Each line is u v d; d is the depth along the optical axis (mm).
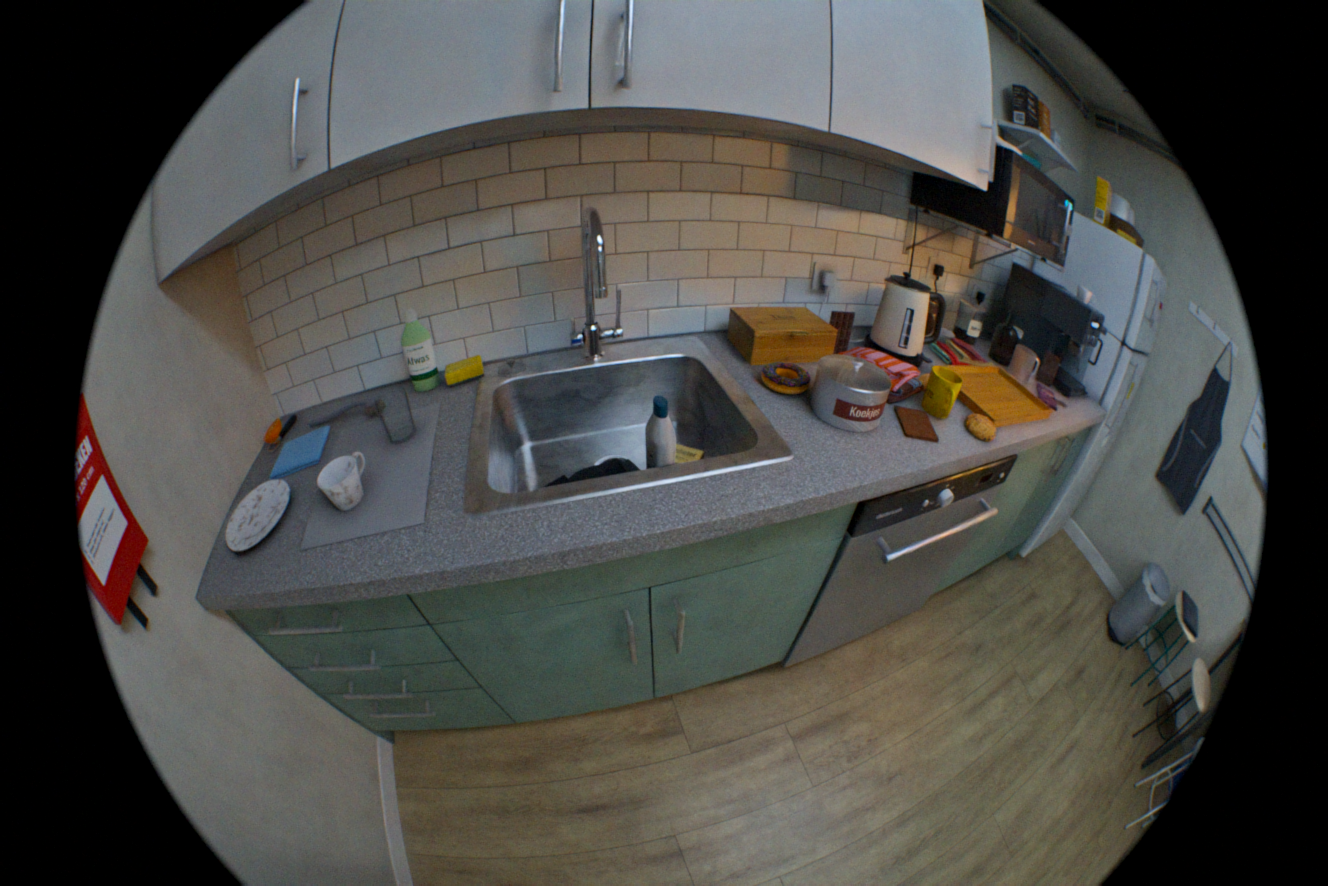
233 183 250
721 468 683
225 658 418
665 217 877
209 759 226
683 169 808
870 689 1239
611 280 945
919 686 1220
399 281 771
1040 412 856
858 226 997
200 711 271
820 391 783
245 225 387
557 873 769
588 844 858
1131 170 587
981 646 1303
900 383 872
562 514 607
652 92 443
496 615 677
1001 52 531
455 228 746
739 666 1117
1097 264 858
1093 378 1055
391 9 191
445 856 736
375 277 739
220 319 504
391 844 665
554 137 683
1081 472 1233
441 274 801
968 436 789
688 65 420
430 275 793
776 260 1018
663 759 1090
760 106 486
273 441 724
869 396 724
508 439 943
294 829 348
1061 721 941
